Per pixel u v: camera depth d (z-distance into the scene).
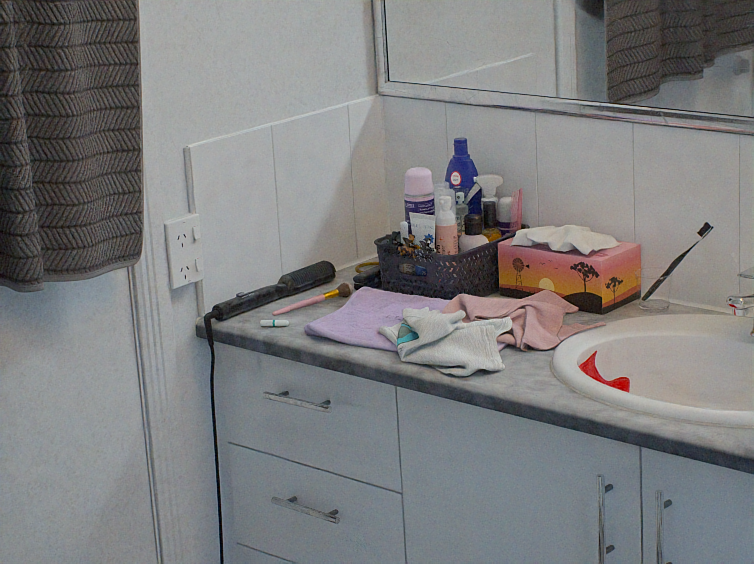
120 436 2.970
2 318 2.750
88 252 2.738
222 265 3.076
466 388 2.675
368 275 3.149
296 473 3.020
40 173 2.674
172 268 2.971
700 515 2.472
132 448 2.995
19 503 2.830
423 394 2.772
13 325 2.768
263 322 2.990
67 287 2.838
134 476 3.008
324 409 2.885
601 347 2.782
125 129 2.790
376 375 2.795
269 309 3.087
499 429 2.684
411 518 2.860
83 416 2.903
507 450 2.684
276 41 3.106
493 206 3.094
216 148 3.024
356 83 3.278
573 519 2.630
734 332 2.778
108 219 2.795
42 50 2.627
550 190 3.111
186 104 2.970
